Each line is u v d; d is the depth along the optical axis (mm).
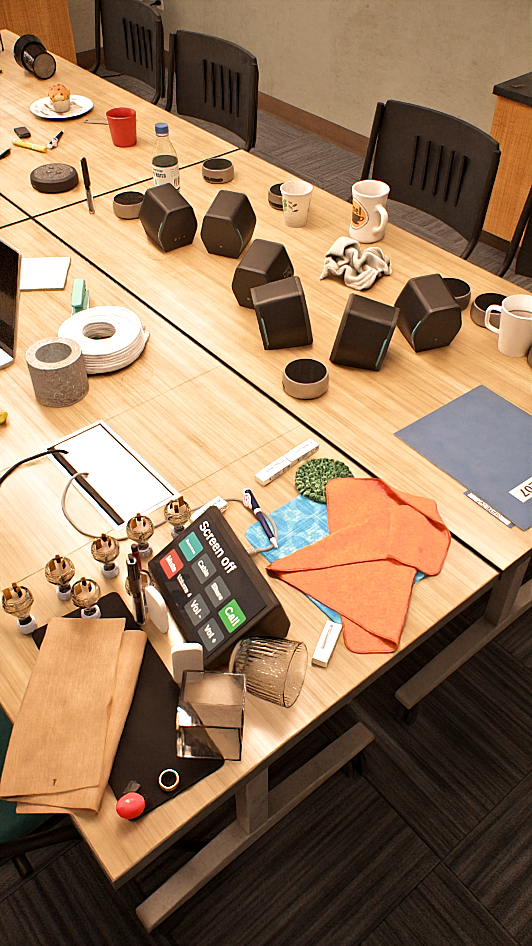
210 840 1612
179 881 1468
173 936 1504
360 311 1479
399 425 1432
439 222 3565
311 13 3944
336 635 1091
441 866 1590
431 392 1500
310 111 4251
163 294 1758
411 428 1420
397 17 3562
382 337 1485
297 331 1561
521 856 1604
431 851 1610
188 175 2203
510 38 3192
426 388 1509
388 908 1536
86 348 1516
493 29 3232
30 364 1422
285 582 1175
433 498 1299
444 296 1530
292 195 1907
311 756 1754
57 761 970
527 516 1264
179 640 1103
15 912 1537
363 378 1533
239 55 2594
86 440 1408
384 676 1897
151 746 987
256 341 1626
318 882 1569
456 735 1788
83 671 1057
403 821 1653
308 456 1373
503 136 3030
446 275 1808
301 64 4149
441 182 2246
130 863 893
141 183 2167
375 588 1158
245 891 1558
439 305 1515
